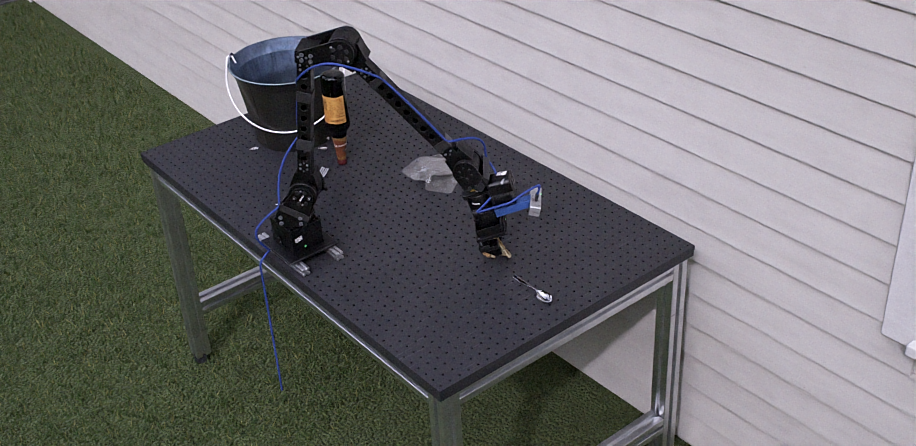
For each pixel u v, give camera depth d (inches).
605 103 116.11
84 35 235.06
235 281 143.43
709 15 100.93
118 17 214.79
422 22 136.23
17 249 168.02
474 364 94.94
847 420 106.95
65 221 174.01
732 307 112.99
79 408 137.70
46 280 160.76
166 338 148.47
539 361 141.13
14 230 172.50
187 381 141.01
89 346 147.79
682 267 109.06
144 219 173.44
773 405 113.71
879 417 103.46
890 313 96.69
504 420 132.51
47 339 149.45
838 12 90.36
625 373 131.84
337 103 119.31
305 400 137.04
